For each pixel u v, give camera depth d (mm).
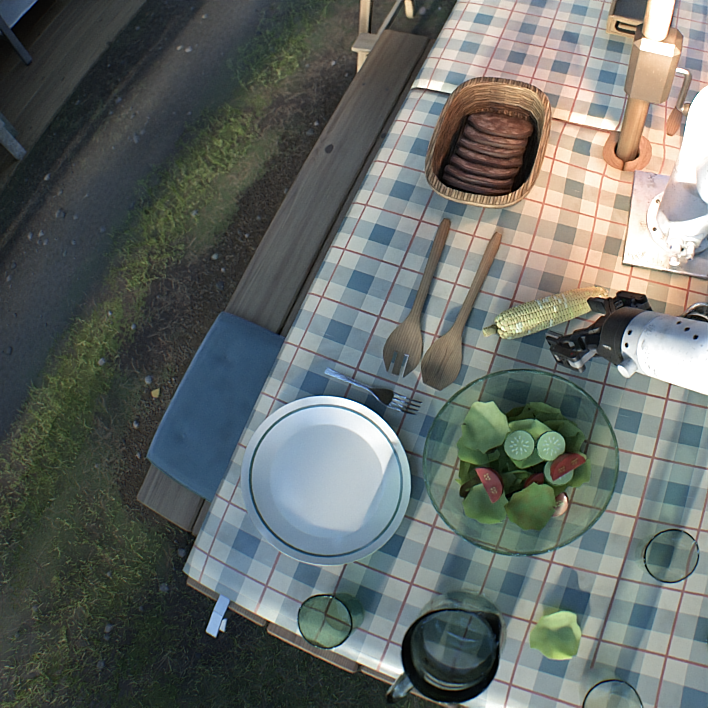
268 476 766
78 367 1600
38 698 1064
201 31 2495
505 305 922
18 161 2130
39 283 1784
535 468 751
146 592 1208
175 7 2623
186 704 1060
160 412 1524
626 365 641
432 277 950
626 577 665
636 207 999
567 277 943
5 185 2069
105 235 1895
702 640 600
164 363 1616
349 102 1577
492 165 1026
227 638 1149
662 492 732
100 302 1739
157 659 1114
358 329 908
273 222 1372
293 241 1340
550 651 607
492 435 753
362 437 801
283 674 1101
